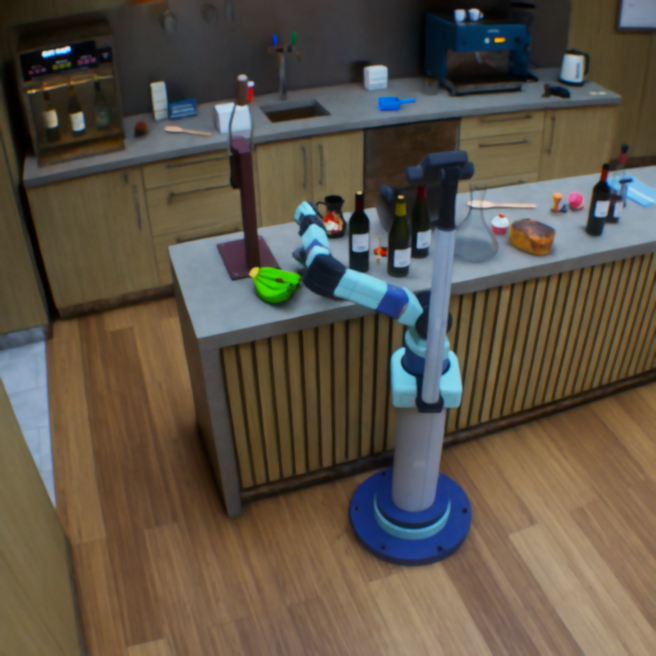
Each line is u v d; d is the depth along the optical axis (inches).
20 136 148.09
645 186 121.45
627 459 116.79
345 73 165.83
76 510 110.54
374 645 91.29
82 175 133.51
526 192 118.84
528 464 117.19
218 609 96.25
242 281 97.70
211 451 110.33
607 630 90.50
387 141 152.22
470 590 97.88
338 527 108.08
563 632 91.00
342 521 109.01
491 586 98.21
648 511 107.27
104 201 138.37
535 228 101.25
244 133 142.07
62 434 124.65
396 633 92.71
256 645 91.54
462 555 102.99
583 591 96.24
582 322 113.10
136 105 153.47
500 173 167.05
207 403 94.96
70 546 103.84
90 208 138.14
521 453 119.30
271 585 99.62
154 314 154.10
